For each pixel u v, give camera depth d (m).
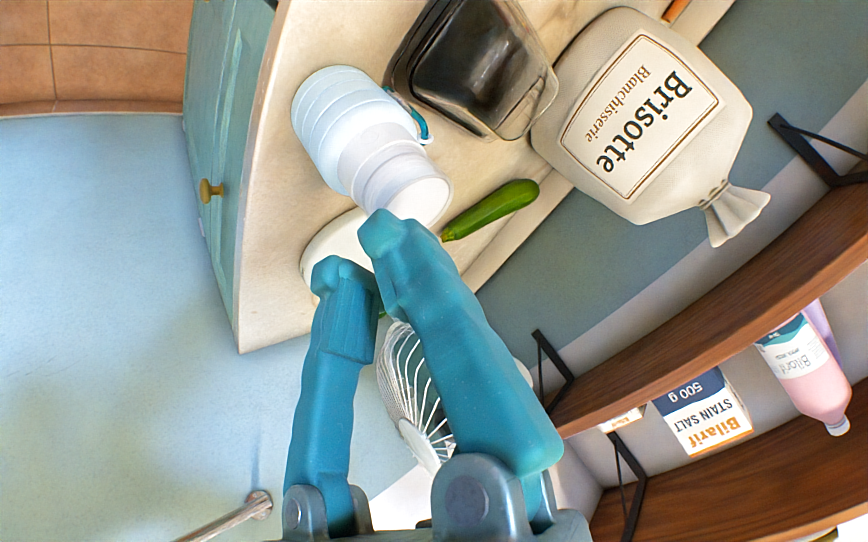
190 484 0.286
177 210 0.518
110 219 0.418
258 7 0.180
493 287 0.747
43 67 0.377
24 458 0.176
